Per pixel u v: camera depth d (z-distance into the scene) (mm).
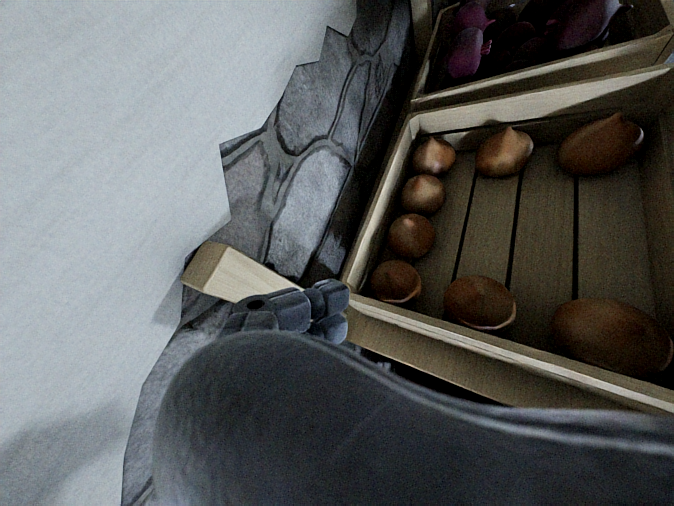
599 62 271
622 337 165
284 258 274
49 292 119
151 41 141
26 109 106
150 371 166
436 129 367
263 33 208
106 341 142
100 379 142
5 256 107
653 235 218
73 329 129
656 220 218
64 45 113
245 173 212
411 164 409
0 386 110
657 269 206
